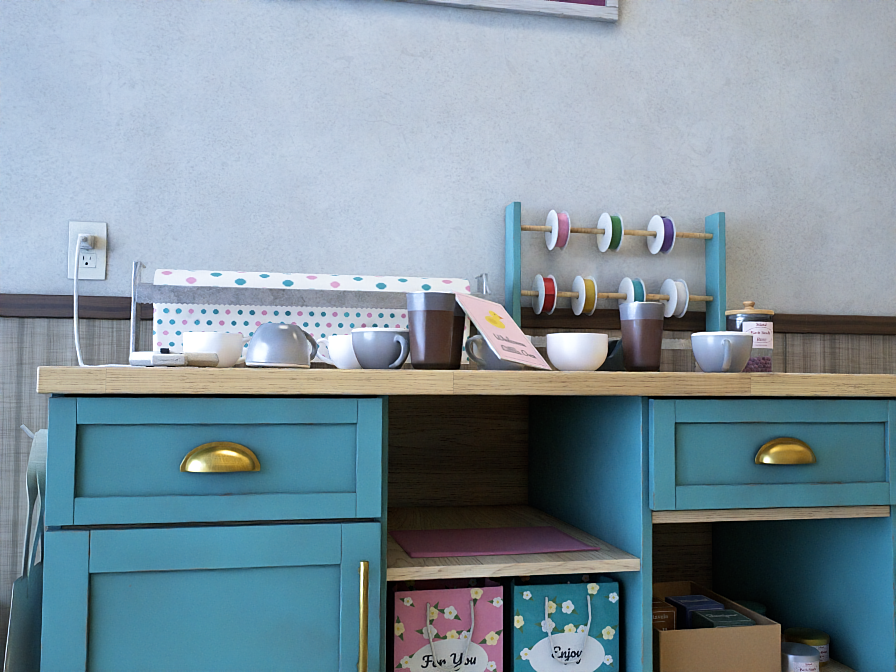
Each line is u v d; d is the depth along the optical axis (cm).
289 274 165.9
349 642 117.5
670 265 196.1
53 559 110.4
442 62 187.4
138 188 173.2
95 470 112.7
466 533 148.6
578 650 131.4
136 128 173.7
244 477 116.5
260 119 178.8
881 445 136.7
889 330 205.1
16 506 165.5
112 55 173.4
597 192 193.3
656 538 190.3
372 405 119.7
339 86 182.5
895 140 209.8
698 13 200.6
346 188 181.8
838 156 206.4
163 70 175.3
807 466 133.8
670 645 133.3
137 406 113.4
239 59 178.5
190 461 113.1
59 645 110.1
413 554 128.5
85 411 112.0
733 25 202.3
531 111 191.0
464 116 187.8
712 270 191.8
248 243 177.1
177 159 175.0
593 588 132.4
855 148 207.4
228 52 178.1
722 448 131.0
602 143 194.1
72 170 170.8
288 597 116.9
